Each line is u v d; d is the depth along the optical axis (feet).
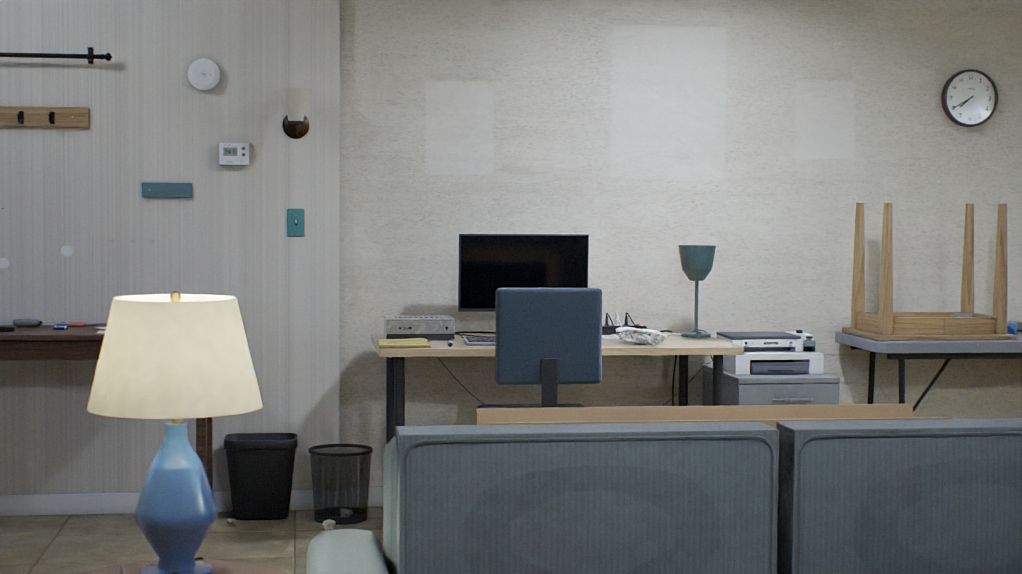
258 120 20.719
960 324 20.781
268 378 20.934
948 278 22.339
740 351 19.422
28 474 20.565
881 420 10.557
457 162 21.254
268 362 20.921
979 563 10.279
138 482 20.772
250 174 20.745
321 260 20.942
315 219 20.899
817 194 21.994
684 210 21.738
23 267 20.404
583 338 18.689
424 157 21.187
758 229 21.903
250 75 20.670
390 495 10.312
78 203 20.455
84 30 20.339
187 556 9.659
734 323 21.933
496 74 21.259
